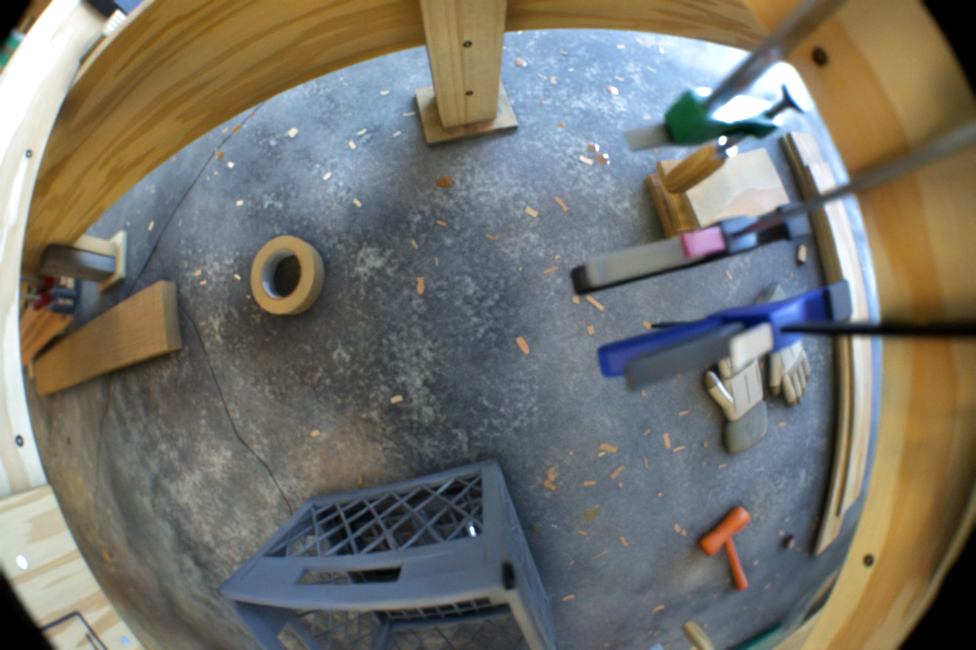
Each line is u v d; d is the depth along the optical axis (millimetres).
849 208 500
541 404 479
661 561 459
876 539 52
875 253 78
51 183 173
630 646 442
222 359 484
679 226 442
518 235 493
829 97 74
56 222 241
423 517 443
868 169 68
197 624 434
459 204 496
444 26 275
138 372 482
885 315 76
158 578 444
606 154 501
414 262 492
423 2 234
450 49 315
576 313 487
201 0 139
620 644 443
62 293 390
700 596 449
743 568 450
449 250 492
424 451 476
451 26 277
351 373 483
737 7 241
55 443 462
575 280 282
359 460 475
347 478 473
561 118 505
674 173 283
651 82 512
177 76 211
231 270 493
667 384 480
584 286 276
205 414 478
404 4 259
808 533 449
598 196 497
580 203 496
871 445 459
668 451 473
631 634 445
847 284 143
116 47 112
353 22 264
